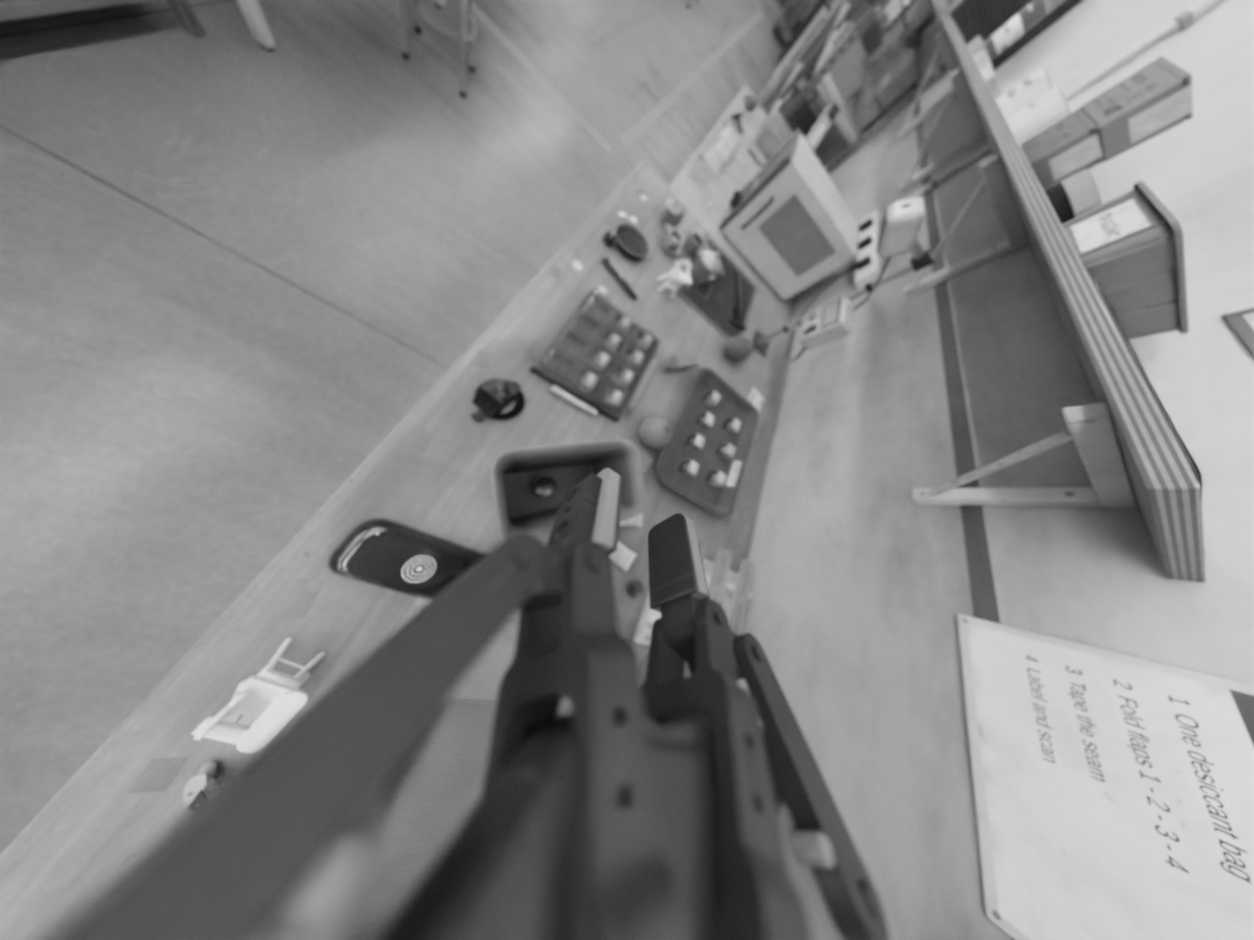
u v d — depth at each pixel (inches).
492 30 63.23
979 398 21.87
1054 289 16.30
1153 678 11.81
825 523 25.53
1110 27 31.12
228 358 33.89
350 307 40.81
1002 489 17.64
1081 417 11.39
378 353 41.47
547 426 20.51
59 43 31.88
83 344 29.01
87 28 33.14
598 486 3.98
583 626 2.30
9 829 22.99
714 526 27.07
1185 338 16.06
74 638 25.86
